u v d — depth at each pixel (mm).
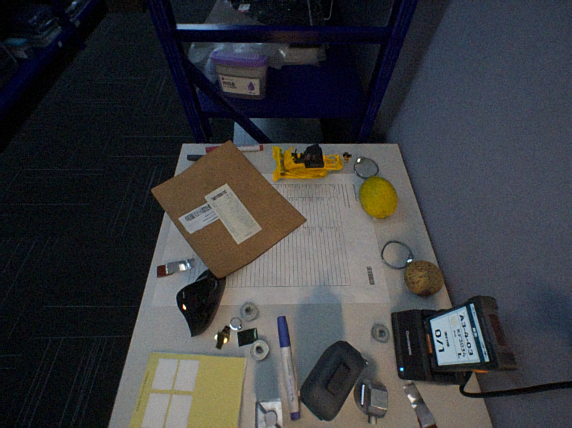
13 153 1731
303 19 860
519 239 356
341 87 815
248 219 551
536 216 332
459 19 470
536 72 331
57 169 1668
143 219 1491
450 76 496
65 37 2211
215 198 575
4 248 1382
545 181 320
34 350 1139
